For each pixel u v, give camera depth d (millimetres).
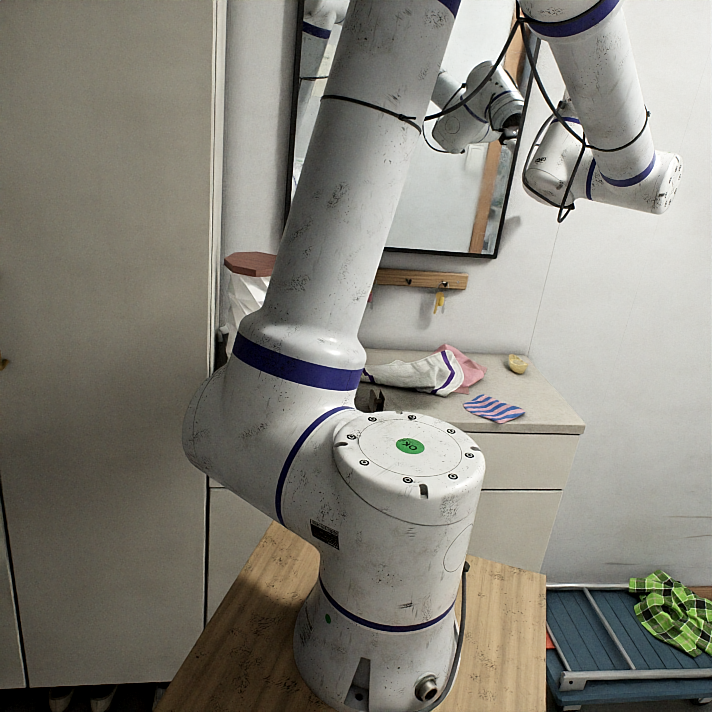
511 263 1630
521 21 723
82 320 1170
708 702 1865
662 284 1717
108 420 1261
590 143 971
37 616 1438
